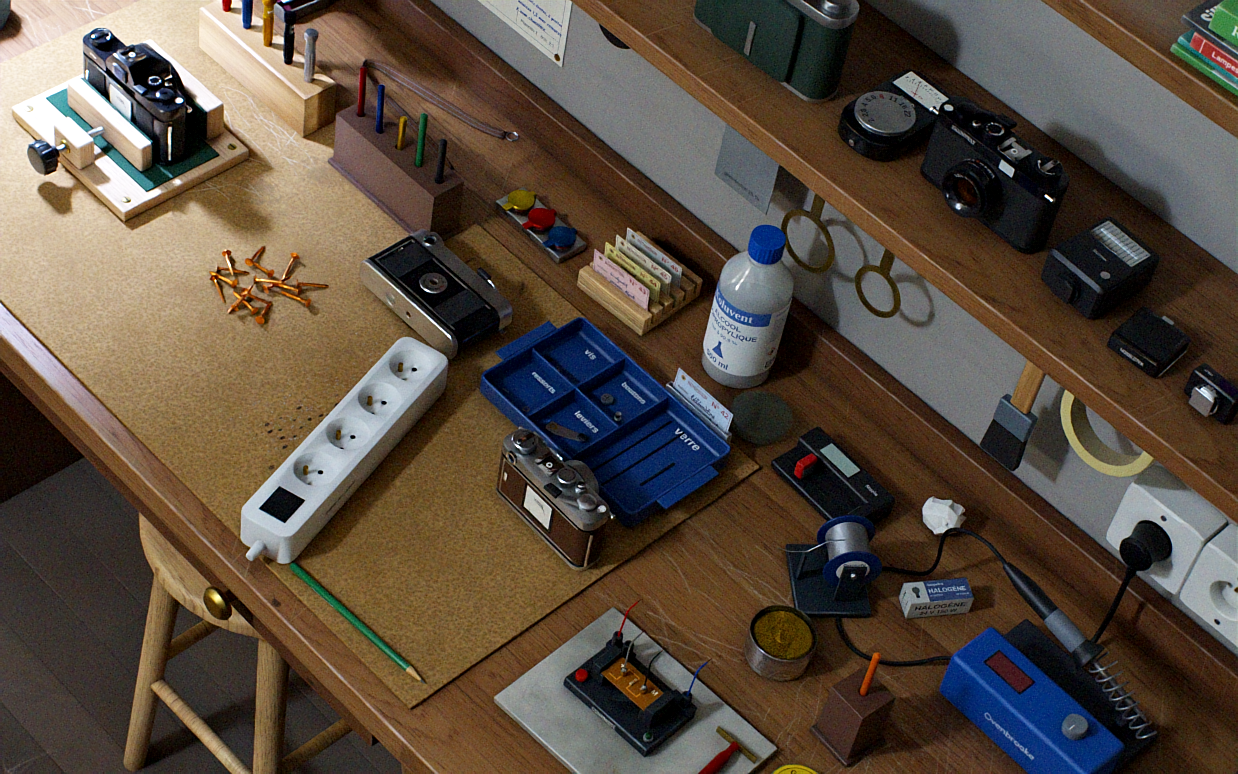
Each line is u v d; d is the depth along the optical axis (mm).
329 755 2947
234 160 2471
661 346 2399
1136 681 2206
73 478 3171
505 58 2573
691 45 2057
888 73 2068
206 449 2229
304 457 2191
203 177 2451
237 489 2204
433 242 2382
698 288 2439
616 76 2447
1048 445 2233
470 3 2573
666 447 2302
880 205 1958
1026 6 1996
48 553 3087
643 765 2063
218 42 2553
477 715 2083
